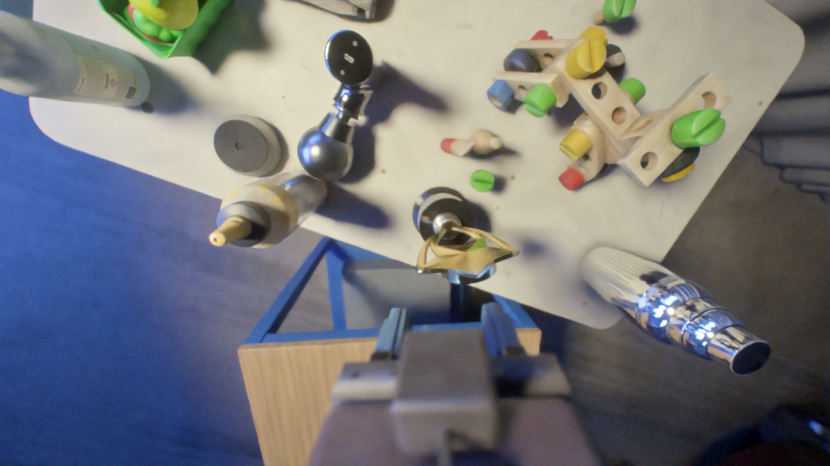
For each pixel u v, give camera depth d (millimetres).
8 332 1202
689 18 400
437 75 392
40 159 1019
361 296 1028
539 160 442
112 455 1450
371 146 412
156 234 1137
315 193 363
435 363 98
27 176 1031
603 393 1648
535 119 422
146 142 383
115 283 1181
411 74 388
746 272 1477
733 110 447
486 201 454
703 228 1371
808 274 1521
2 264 1116
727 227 1382
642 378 1641
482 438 86
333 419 105
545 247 489
